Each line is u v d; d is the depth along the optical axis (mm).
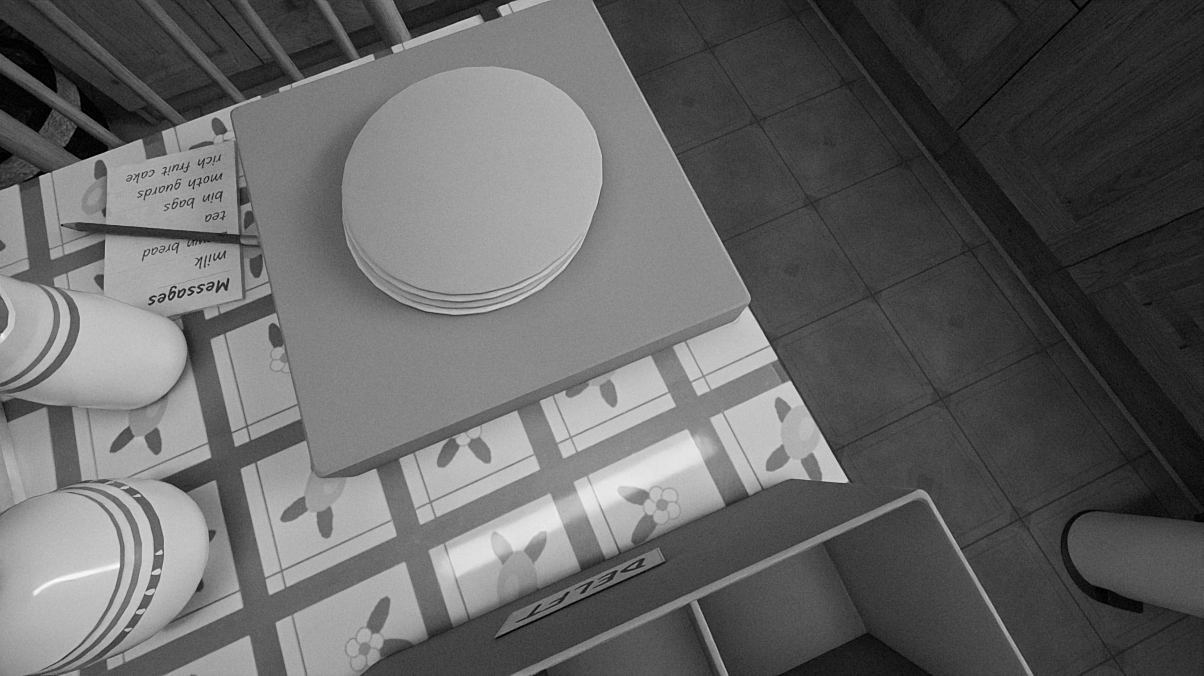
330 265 293
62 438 307
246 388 310
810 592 265
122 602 222
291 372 276
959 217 1149
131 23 1060
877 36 1186
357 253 287
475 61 333
